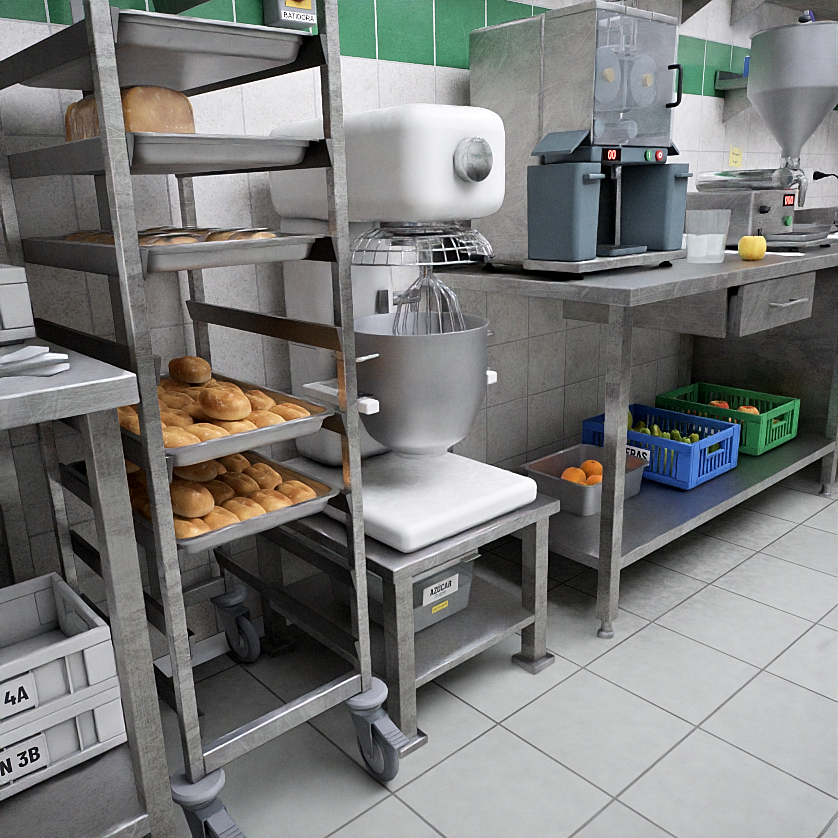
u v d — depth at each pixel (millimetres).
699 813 1441
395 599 1521
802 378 2915
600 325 2848
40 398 934
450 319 1783
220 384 1578
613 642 1989
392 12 1990
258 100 1794
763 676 1836
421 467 1846
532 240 1933
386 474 1806
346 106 1954
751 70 2491
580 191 1809
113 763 1293
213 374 1680
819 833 1389
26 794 1230
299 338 1414
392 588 1520
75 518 1700
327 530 1659
